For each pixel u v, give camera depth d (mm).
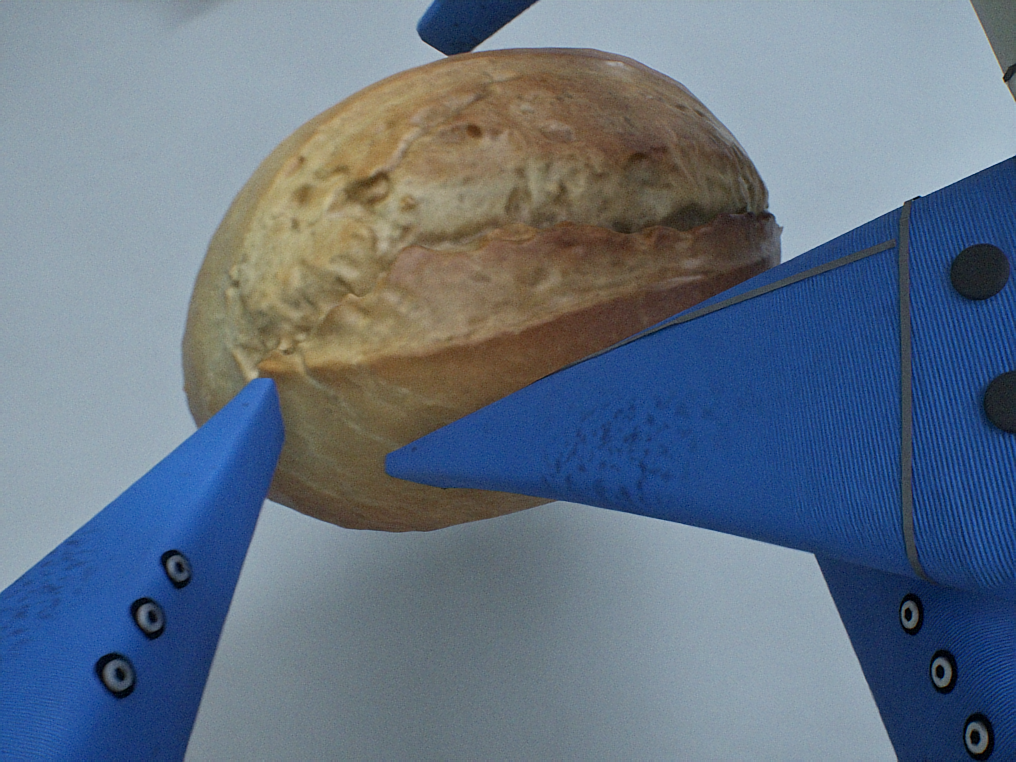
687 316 77
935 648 74
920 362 55
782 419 65
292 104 398
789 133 381
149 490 93
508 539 303
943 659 72
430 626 290
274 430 122
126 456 321
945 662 71
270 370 131
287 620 292
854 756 265
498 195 131
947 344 54
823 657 280
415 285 125
